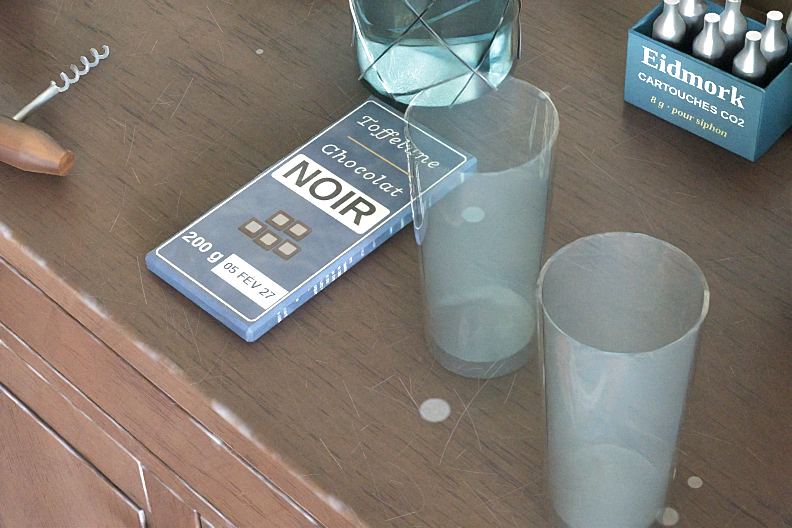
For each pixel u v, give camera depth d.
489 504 0.810
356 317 0.893
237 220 0.928
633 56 0.972
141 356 0.892
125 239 0.937
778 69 0.952
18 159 0.962
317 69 1.028
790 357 0.864
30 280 1.016
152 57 1.041
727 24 0.953
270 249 0.912
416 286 0.906
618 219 0.934
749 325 0.879
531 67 1.022
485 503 0.811
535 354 0.872
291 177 0.949
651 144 0.973
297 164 0.956
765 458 0.823
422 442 0.836
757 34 0.926
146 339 0.888
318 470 0.827
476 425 0.842
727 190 0.946
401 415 0.848
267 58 1.036
